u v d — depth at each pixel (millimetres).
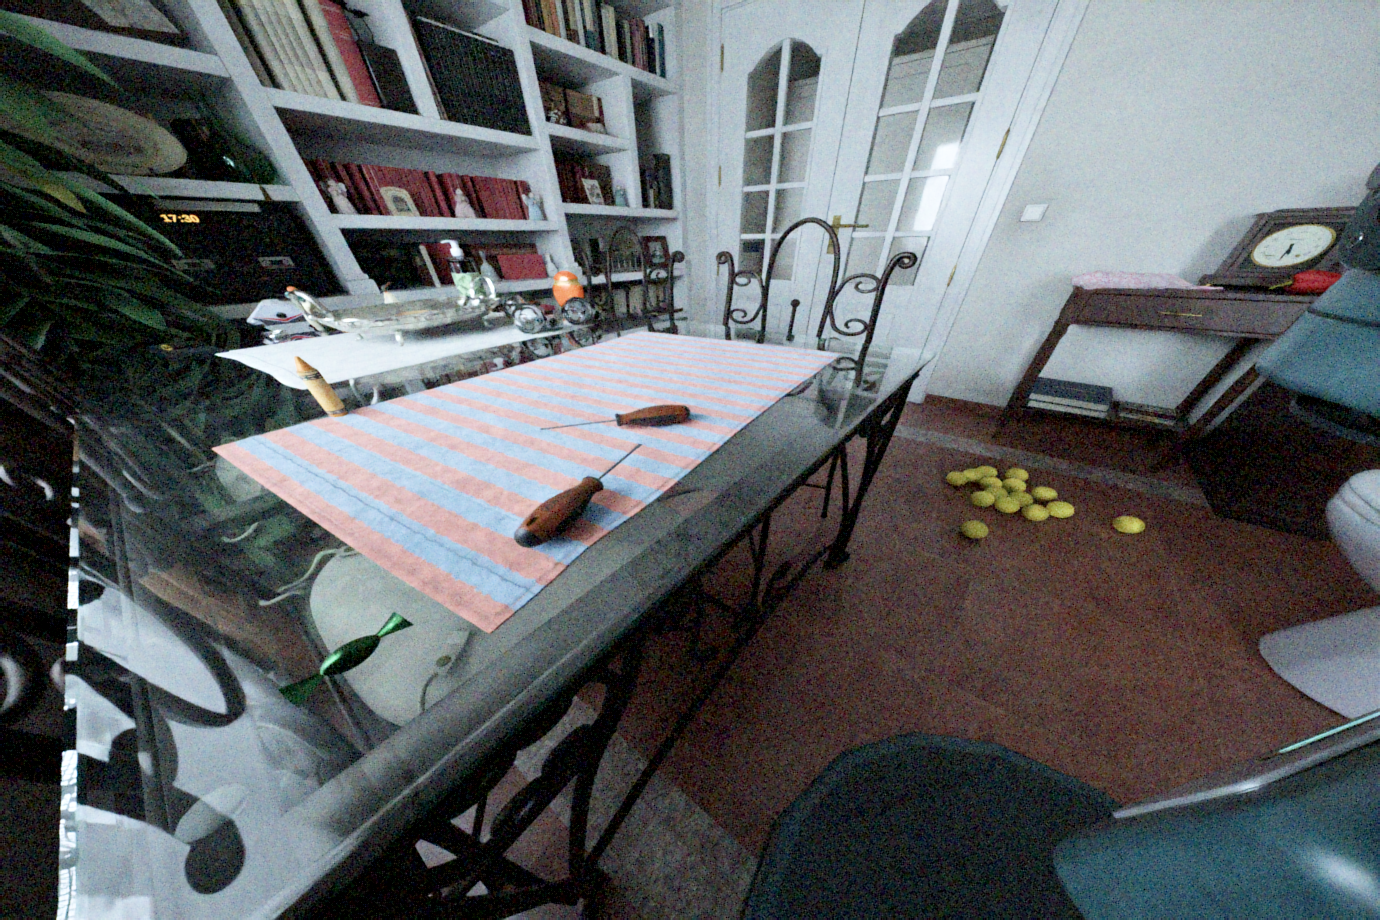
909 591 995
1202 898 65
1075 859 87
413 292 1445
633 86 1860
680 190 2216
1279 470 1128
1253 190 1209
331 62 1136
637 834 592
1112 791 632
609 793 636
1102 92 1269
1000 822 448
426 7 1331
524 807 254
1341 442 1035
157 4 1009
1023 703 753
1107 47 1220
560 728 722
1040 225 1512
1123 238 1410
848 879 409
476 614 205
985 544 1145
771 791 636
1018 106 1383
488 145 1517
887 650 853
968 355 1887
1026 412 1867
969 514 1270
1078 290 1319
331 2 1082
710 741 701
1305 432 1110
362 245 1446
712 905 528
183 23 983
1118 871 77
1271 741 692
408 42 1201
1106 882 80
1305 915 54
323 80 1127
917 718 731
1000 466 1534
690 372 579
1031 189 1474
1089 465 1535
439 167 1649
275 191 1124
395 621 194
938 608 948
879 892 401
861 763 499
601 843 500
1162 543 1141
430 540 256
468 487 312
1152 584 1007
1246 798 64
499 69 1418
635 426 412
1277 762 78
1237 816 62
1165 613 929
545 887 361
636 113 2122
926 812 456
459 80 1346
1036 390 1590
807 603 965
